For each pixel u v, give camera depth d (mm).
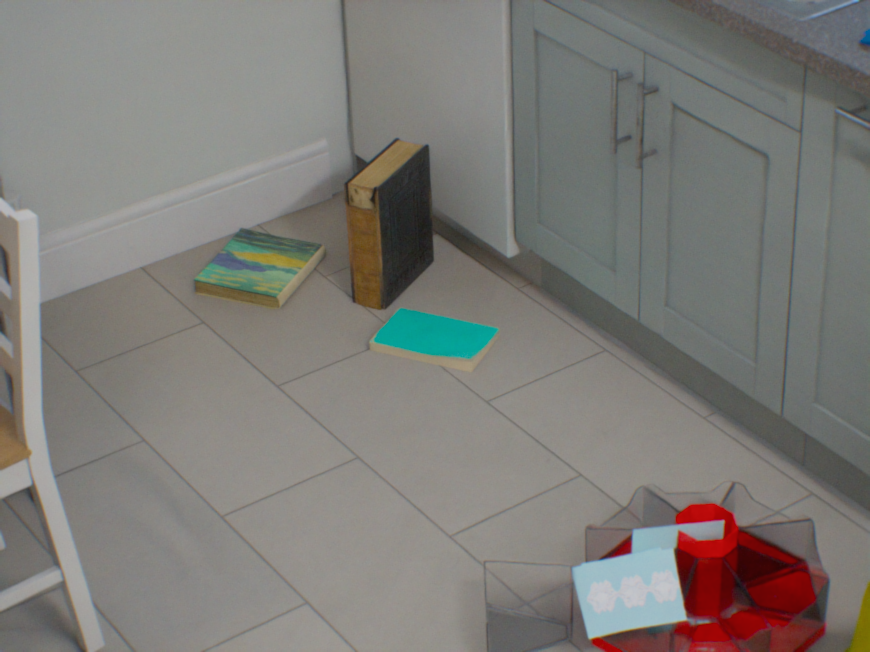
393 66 4368
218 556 3621
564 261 4082
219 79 4399
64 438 3945
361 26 4426
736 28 3321
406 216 4271
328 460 3849
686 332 3808
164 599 3528
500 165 4138
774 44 3255
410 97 4352
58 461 3882
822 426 3557
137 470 3847
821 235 3382
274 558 3610
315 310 4299
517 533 3642
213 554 3627
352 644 3411
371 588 3530
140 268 4474
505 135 4085
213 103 4417
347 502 3738
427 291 4345
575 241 4037
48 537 3271
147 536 3678
